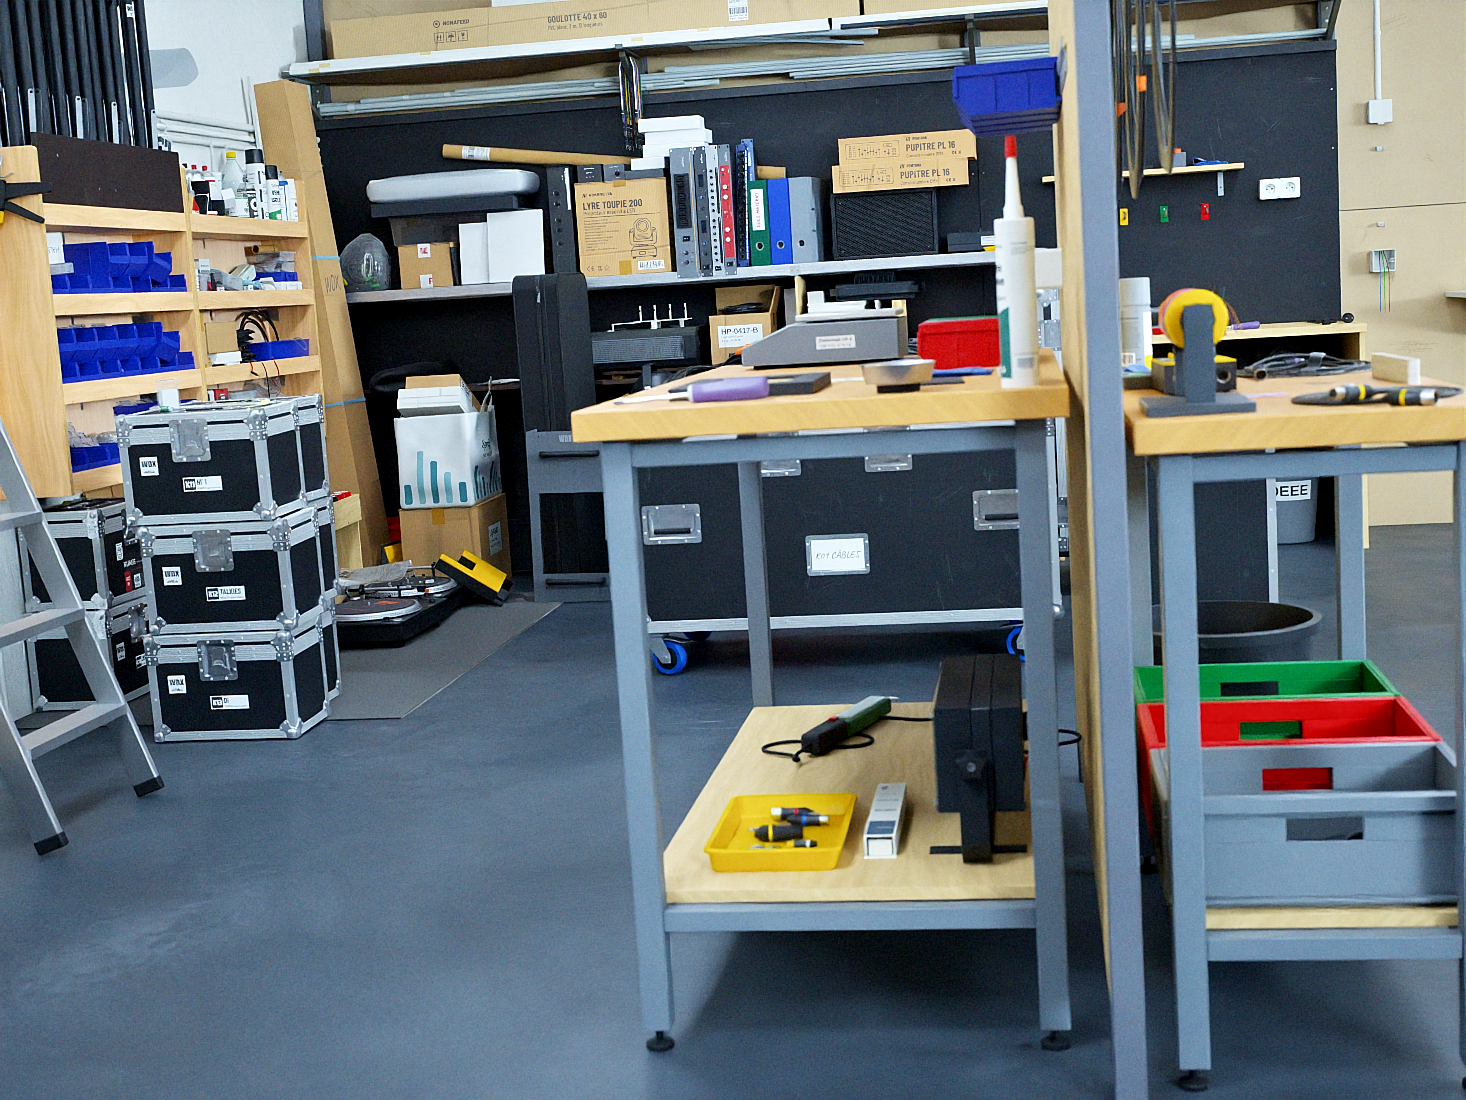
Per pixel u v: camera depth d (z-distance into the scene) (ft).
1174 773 7.746
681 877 8.914
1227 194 23.412
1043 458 8.067
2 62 16.659
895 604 16.832
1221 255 23.525
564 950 10.149
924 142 23.063
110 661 17.204
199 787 14.238
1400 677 15.381
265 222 21.687
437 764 14.489
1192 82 23.287
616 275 23.639
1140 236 23.635
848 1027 8.852
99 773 14.894
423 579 21.794
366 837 12.588
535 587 21.920
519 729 15.509
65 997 9.911
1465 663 7.515
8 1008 9.801
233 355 20.865
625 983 9.602
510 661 18.503
